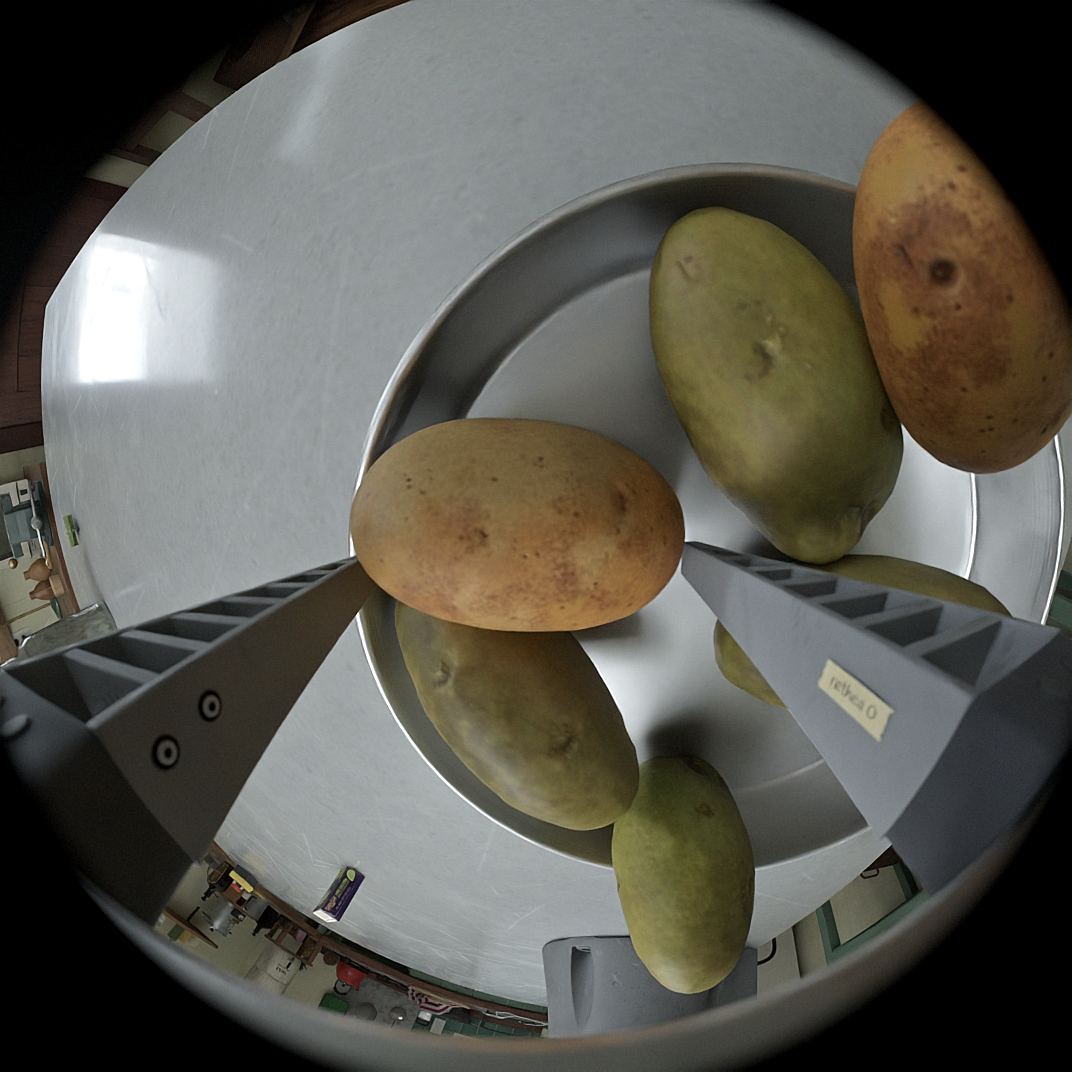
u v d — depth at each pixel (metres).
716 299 0.066
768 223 0.061
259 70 0.563
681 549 0.089
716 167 0.056
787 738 0.144
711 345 0.071
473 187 0.109
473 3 0.070
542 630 0.083
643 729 0.158
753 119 0.077
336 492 0.159
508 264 0.077
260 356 0.149
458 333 0.092
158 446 0.189
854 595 0.051
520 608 0.074
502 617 0.076
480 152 0.103
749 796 0.152
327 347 0.140
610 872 0.204
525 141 0.099
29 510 0.346
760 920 0.205
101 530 0.263
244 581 0.195
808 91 0.063
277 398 0.153
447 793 0.207
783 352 0.064
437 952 0.421
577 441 0.082
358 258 0.126
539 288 0.098
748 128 0.079
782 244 0.059
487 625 0.079
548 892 0.231
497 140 0.101
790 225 0.073
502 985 0.466
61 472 0.288
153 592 0.246
